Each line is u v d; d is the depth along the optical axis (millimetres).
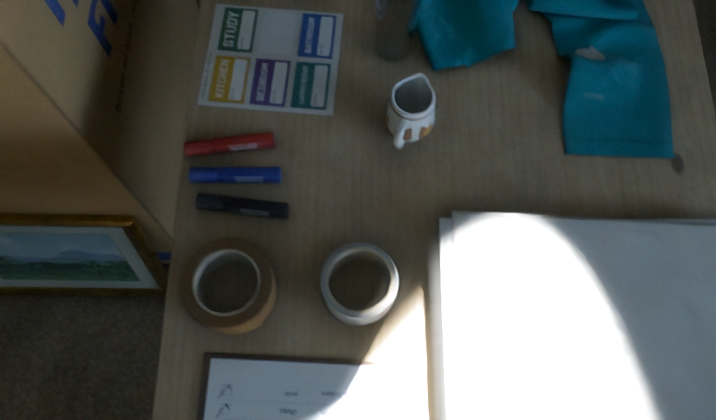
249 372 796
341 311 778
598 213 880
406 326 823
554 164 904
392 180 892
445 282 815
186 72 1513
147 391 1519
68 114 897
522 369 780
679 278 821
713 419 763
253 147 890
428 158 904
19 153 1001
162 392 791
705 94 946
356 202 880
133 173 1163
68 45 894
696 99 943
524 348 788
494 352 786
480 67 956
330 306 785
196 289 795
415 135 866
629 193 891
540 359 784
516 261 826
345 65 953
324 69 948
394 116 845
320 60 954
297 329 820
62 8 874
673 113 934
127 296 1595
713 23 1899
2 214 1270
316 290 837
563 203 884
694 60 966
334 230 866
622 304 809
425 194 885
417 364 807
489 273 820
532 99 939
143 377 1530
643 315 804
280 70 946
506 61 960
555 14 981
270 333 818
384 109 929
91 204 1217
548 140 917
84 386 1521
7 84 808
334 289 838
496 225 842
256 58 953
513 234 838
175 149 1432
